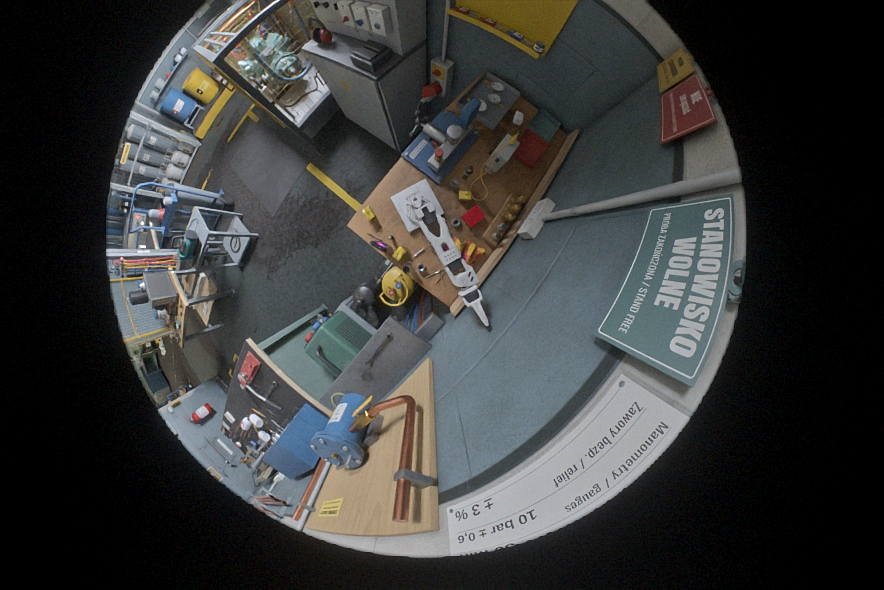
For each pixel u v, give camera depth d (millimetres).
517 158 741
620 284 178
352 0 473
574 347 206
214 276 1623
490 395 270
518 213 738
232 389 702
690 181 111
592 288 243
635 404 80
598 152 451
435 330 722
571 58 439
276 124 1685
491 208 739
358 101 1078
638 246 177
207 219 1461
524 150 744
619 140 362
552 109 712
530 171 744
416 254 727
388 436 357
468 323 553
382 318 1610
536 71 597
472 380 341
